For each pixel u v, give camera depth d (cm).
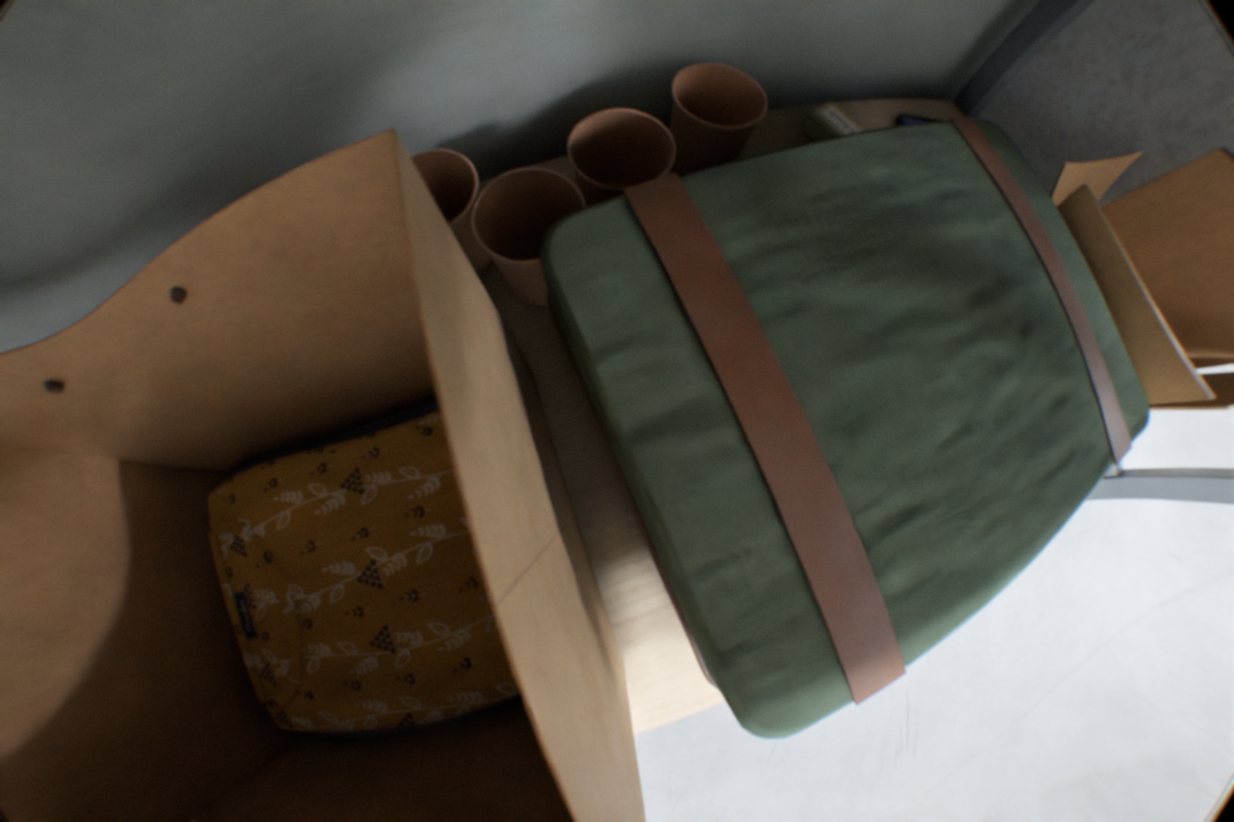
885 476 23.1
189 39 18.0
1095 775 50.0
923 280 25.3
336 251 16.1
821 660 21.3
